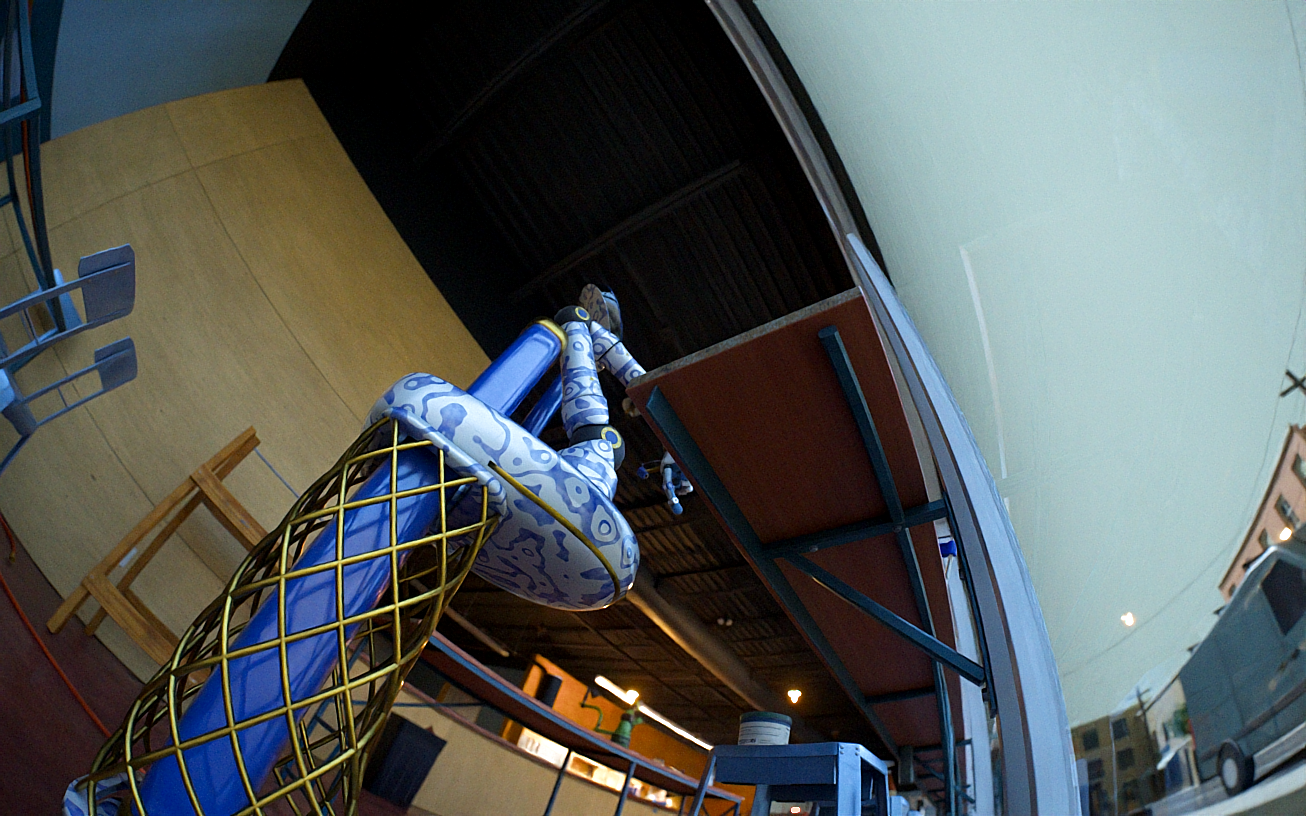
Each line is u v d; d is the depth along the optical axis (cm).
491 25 293.7
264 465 176.2
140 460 119.3
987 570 44.6
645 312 416.3
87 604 74.7
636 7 267.9
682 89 298.2
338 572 36.3
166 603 109.0
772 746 64.0
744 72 280.8
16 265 65.6
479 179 374.9
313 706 248.2
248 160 197.9
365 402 241.1
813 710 875.7
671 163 336.0
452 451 53.7
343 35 230.6
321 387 218.3
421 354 289.0
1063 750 19.4
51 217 82.9
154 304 138.8
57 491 77.5
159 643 75.4
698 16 266.7
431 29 300.0
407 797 240.8
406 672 40.4
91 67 72.3
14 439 61.4
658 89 301.9
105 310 53.4
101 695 45.3
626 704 1111.3
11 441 59.7
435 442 52.8
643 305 412.8
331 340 231.8
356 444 49.1
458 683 214.4
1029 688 26.0
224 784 18.2
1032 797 18.9
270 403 188.6
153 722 20.6
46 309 82.9
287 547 34.6
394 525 43.4
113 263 47.3
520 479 58.0
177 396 143.5
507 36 299.7
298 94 236.5
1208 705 189.0
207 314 165.8
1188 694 243.6
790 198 325.2
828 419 57.0
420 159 331.8
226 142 183.7
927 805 837.3
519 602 842.7
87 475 93.2
